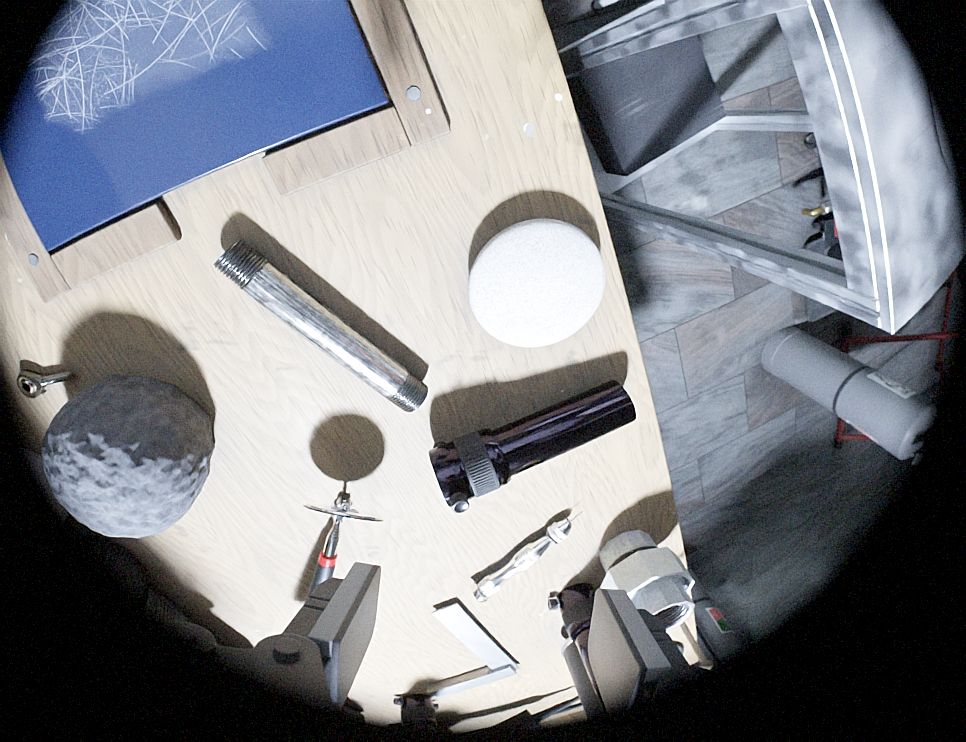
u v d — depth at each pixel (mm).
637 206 842
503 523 321
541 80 225
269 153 212
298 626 78
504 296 235
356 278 240
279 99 196
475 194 237
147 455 191
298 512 284
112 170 190
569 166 242
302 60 193
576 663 347
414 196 232
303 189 220
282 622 320
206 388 244
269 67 191
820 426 1757
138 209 207
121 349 227
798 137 1276
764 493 1829
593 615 101
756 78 1189
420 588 330
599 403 267
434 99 212
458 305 256
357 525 296
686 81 900
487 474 244
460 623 347
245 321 236
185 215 213
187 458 210
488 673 384
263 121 198
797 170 1313
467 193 236
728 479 1731
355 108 204
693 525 1790
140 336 227
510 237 227
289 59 191
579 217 253
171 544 275
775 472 1792
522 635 381
